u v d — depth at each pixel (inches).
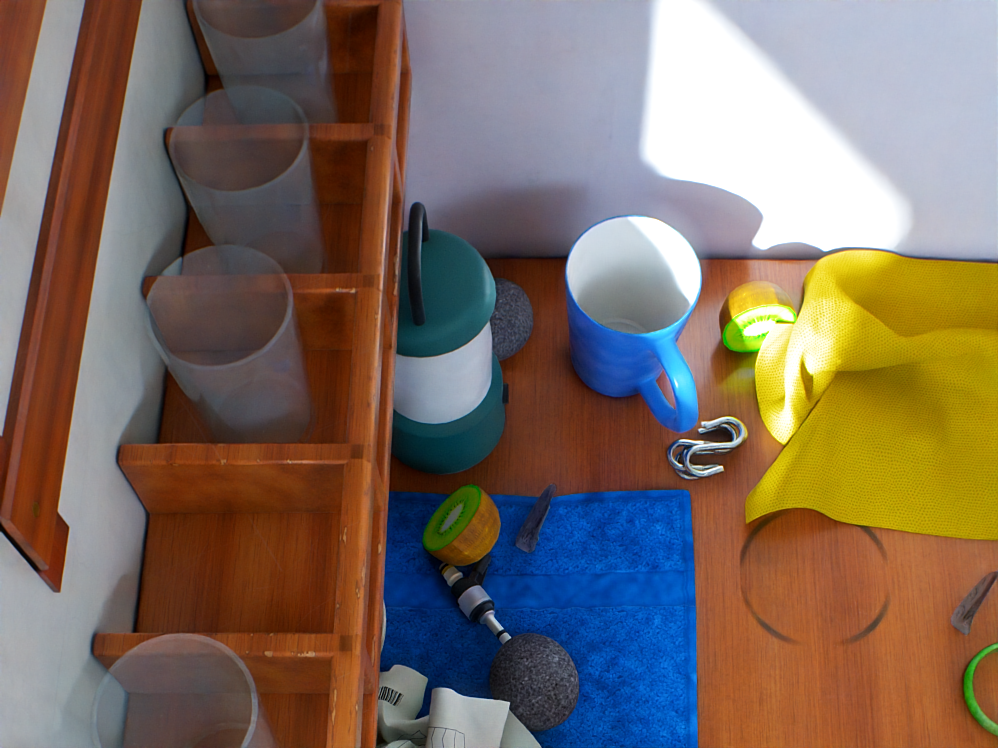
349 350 28.97
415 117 33.93
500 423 36.14
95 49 23.24
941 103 33.35
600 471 36.64
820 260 38.51
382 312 27.12
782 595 35.40
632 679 34.42
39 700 21.93
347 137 28.29
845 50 31.74
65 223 22.05
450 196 36.83
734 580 35.55
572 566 35.49
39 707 21.93
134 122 26.47
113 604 25.68
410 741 32.23
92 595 24.49
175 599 26.97
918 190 36.49
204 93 31.74
